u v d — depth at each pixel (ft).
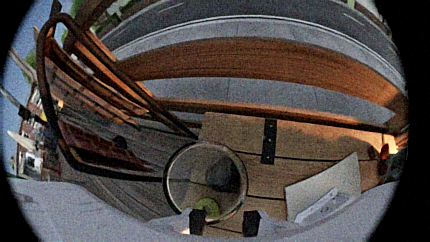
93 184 3.841
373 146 0.450
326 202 0.548
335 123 1.093
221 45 0.767
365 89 0.420
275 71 0.829
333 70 0.542
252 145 1.088
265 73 0.887
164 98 1.940
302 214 0.610
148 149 3.722
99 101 0.987
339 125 1.087
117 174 0.893
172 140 3.603
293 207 0.695
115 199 3.243
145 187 3.184
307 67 0.658
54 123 0.380
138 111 1.539
